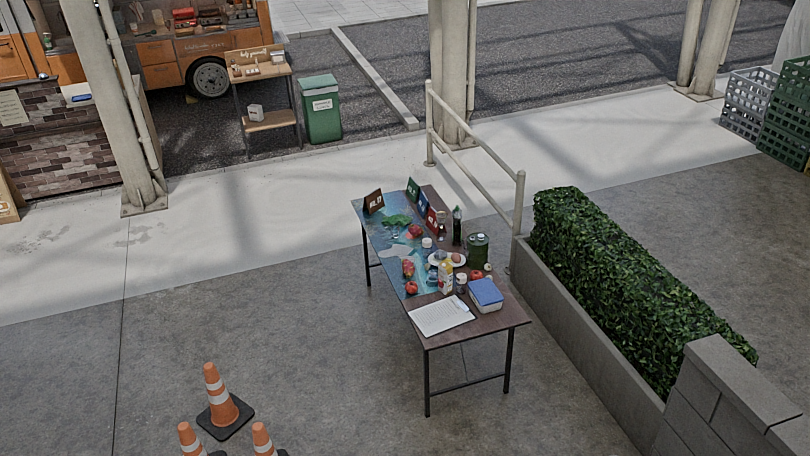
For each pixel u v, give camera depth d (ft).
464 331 10.218
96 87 15.974
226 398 11.347
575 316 11.904
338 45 29.906
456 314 10.545
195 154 21.050
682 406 7.764
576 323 11.926
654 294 10.374
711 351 7.222
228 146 21.417
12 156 18.005
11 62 21.845
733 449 7.003
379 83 24.683
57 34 23.589
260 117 20.437
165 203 18.293
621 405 10.954
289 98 21.046
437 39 19.633
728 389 6.799
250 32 23.687
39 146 18.090
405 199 13.703
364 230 13.824
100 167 19.018
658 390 10.122
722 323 9.659
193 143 21.750
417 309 10.697
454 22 18.094
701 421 7.460
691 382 7.484
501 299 10.441
